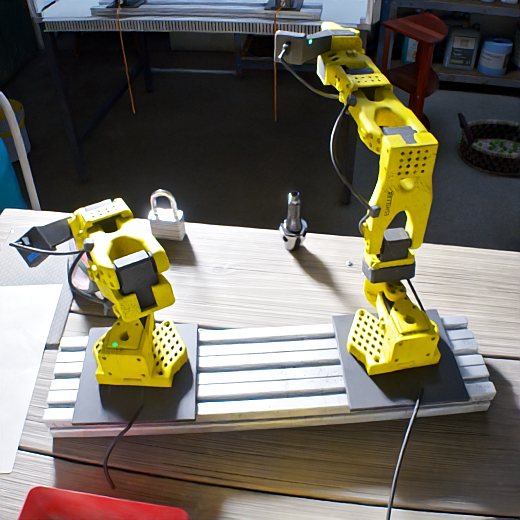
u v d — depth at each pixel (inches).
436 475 22.21
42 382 26.09
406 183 21.60
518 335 27.67
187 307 29.68
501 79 121.64
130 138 112.36
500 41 120.70
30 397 25.41
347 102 22.92
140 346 22.02
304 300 29.90
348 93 23.68
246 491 21.99
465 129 98.44
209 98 125.06
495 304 29.33
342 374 24.36
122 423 22.53
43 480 22.28
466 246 85.50
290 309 29.43
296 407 23.15
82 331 28.50
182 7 75.10
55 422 22.88
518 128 106.04
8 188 67.19
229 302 29.90
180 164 104.43
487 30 130.75
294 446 23.47
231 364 24.90
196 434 23.98
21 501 21.54
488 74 122.82
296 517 21.10
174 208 32.47
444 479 22.06
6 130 102.35
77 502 19.66
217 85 130.19
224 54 144.75
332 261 32.16
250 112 119.47
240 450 23.37
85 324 28.86
